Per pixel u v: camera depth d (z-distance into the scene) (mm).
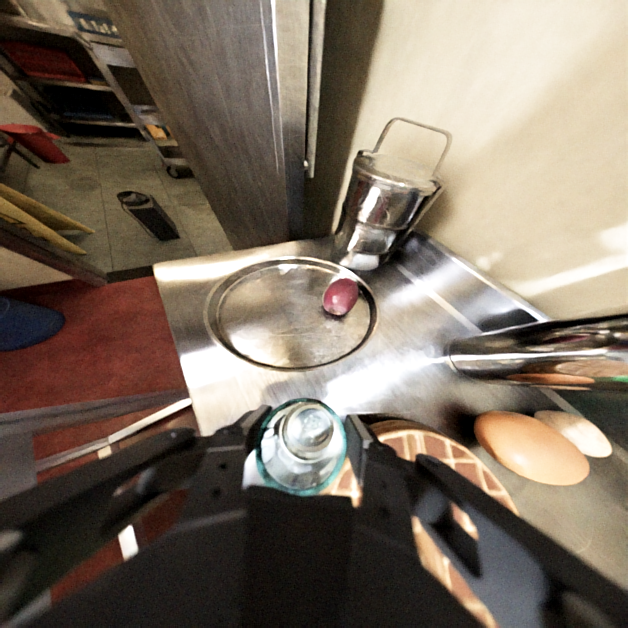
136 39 390
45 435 696
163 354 922
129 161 2017
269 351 211
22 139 1574
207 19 204
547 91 146
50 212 1107
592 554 152
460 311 280
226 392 181
